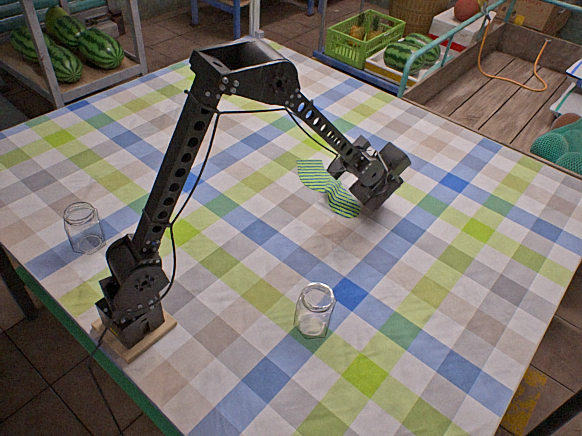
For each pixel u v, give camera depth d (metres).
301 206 1.165
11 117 2.487
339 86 1.624
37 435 1.401
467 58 2.178
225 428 0.764
